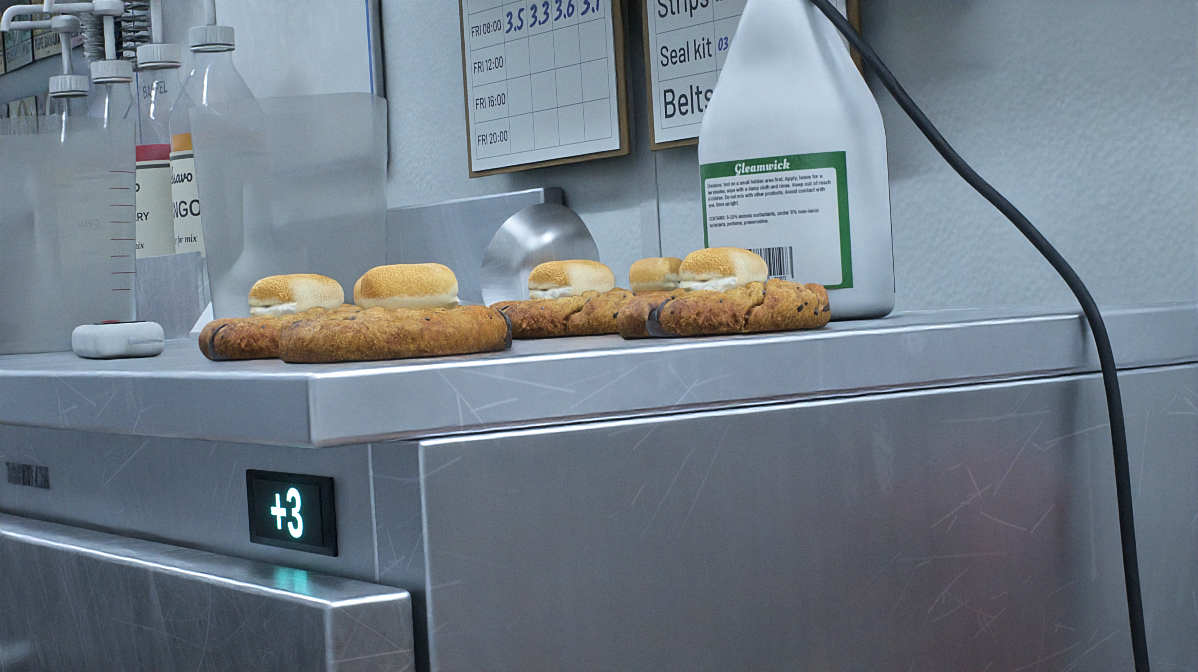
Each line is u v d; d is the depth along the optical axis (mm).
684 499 914
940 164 1262
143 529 1111
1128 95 1135
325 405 826
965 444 998
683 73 1436
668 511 909
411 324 904
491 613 863
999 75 1216
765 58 1133
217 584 921
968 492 998
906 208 1289
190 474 1052
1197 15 1093
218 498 1023
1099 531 1042
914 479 981
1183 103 1104
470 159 1688
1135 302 1140
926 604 984
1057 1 1174
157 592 981
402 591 849
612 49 1506
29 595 1140
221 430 898
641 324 985
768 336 941
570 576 883
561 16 1560
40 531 1163
